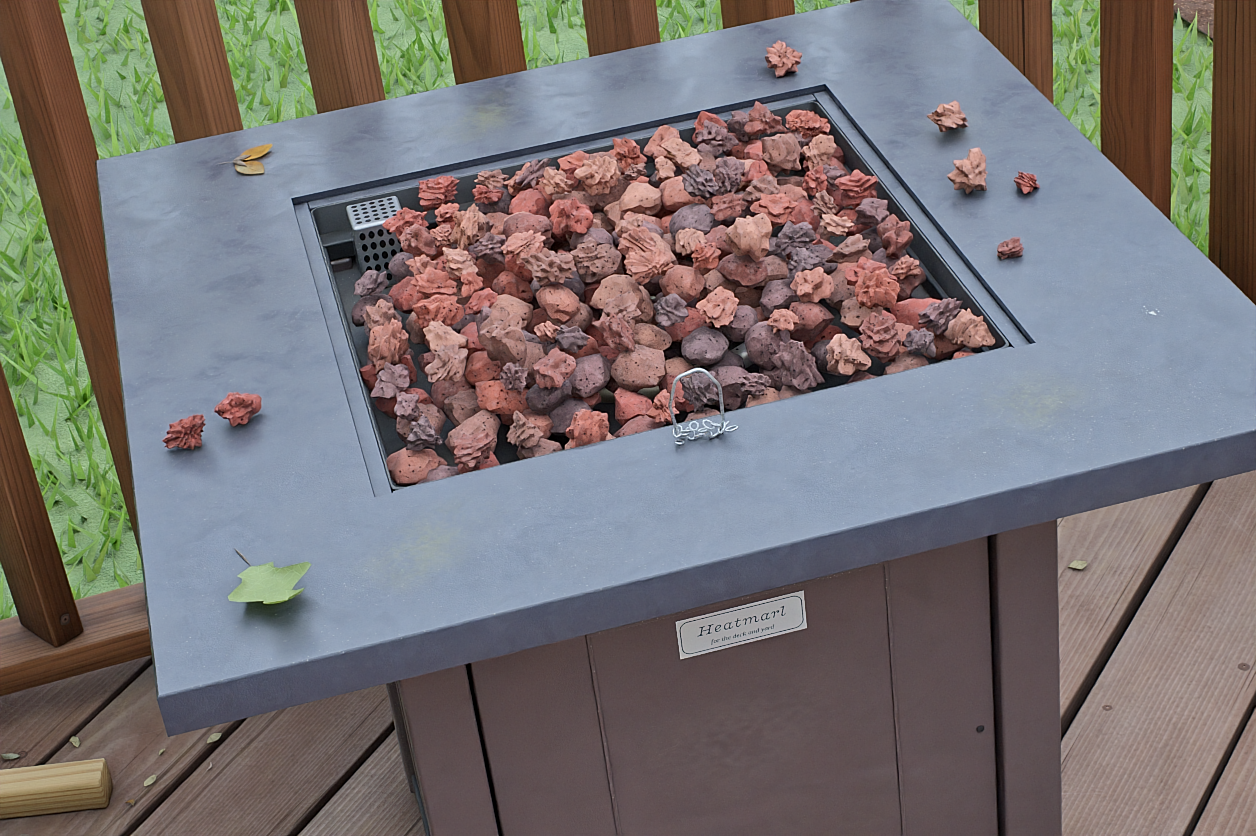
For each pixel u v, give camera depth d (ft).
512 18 7.417
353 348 5.958
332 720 7.981
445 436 5.713
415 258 5.930
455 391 5.616
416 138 6.725
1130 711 7.539
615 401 5.525
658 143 6.515
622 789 5.784
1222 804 7.130
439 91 6.985
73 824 7.679
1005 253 5.725
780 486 5.025
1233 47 8.394
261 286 6.073
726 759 5.816
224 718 4.724
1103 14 8.234
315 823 7.545
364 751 7.823
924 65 6.739
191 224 6.426
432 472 5.369
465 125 6.761
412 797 7.599
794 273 5.701
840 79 6.726
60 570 7.949
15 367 14.295
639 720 5.683
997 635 5.808
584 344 5.534
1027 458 5.005
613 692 5.618
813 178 6.051
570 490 5.106
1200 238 13.648
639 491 5.071
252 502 5.214
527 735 5.622
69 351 14.455
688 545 4.881
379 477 5.278
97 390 7.785
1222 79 8.496
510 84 6.968
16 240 15.642
